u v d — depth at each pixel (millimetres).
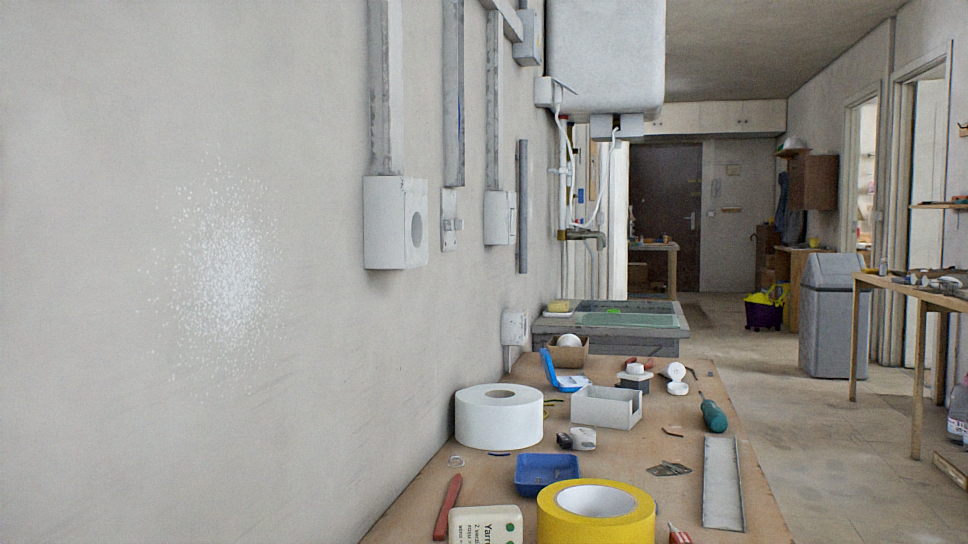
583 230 2067
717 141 9691
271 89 548
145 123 411
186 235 449
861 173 9437
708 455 978
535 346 1844
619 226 5626
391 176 719
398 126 760
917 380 3199
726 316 7663
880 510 2690
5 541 324
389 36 729
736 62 6710
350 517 709
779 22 5292
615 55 1910
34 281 338
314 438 629
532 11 1502
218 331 484
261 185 536
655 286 7908
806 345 4936
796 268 6523
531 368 1532
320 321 637
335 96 661
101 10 377
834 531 2515
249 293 521
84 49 366
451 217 1047
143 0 408
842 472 3083
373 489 769
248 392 522
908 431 3652
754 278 9723
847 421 3831
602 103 1935
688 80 7625
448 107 1007
